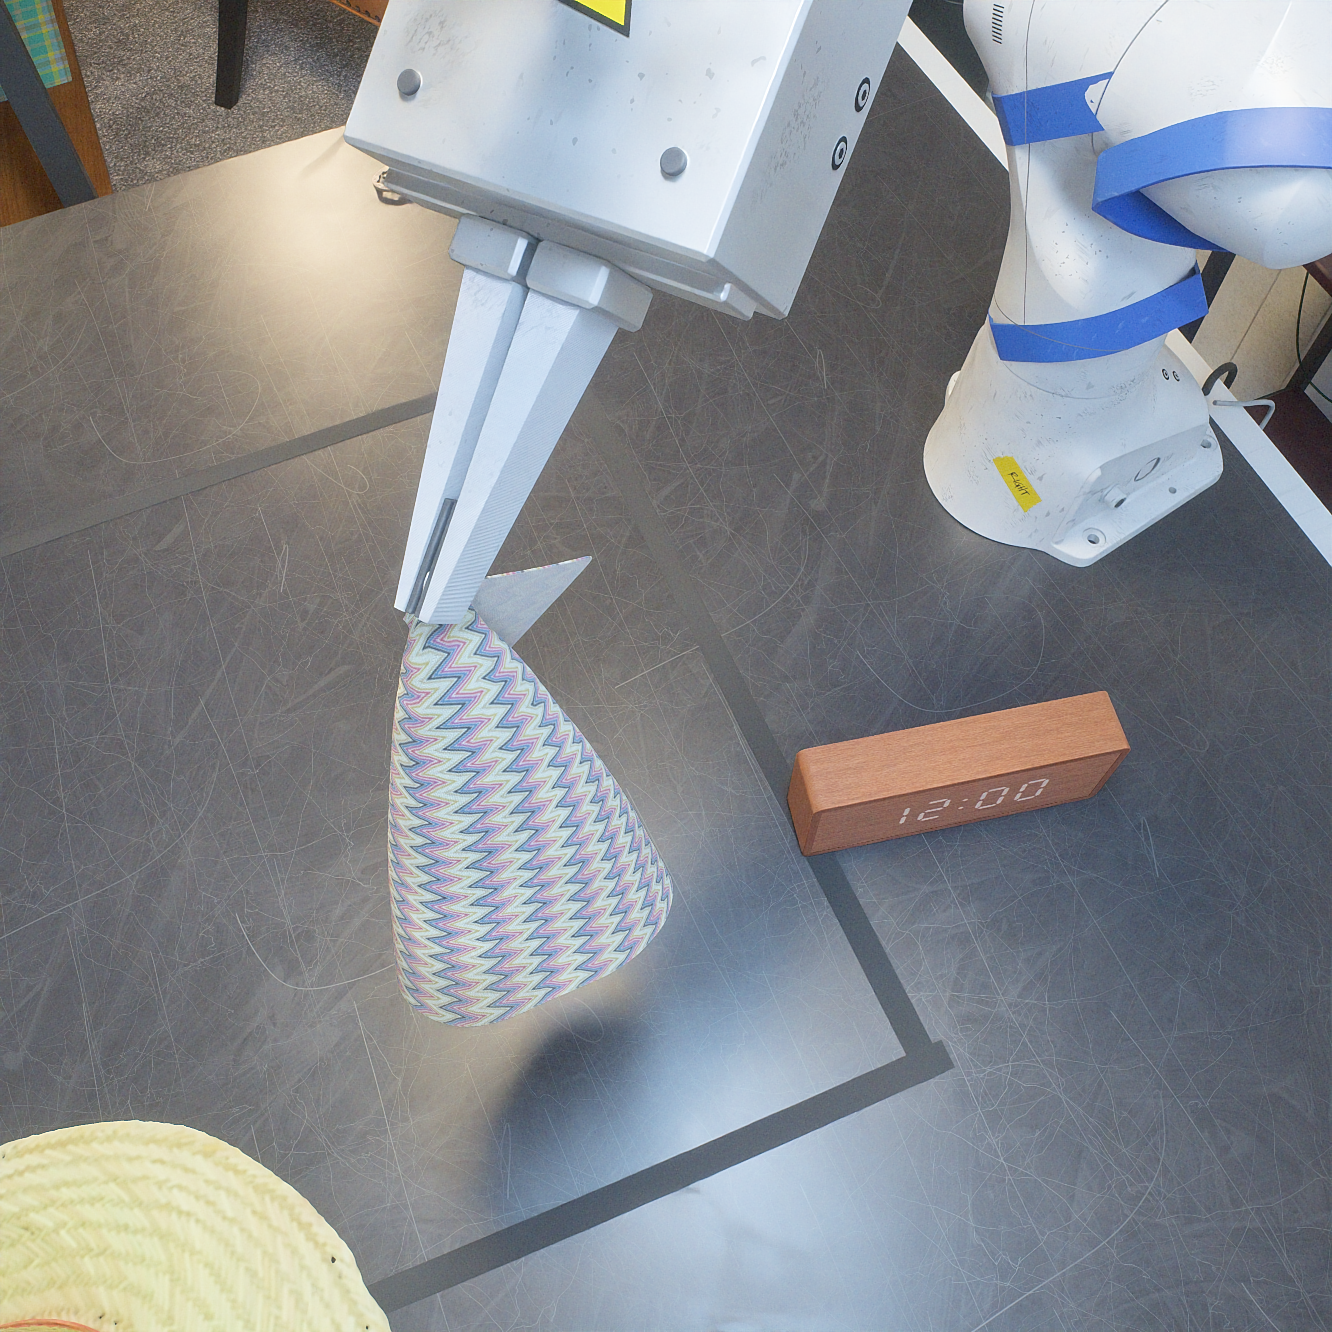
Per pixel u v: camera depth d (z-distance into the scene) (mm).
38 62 2038
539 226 298
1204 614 839
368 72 293
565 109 274
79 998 714
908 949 728
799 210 293
